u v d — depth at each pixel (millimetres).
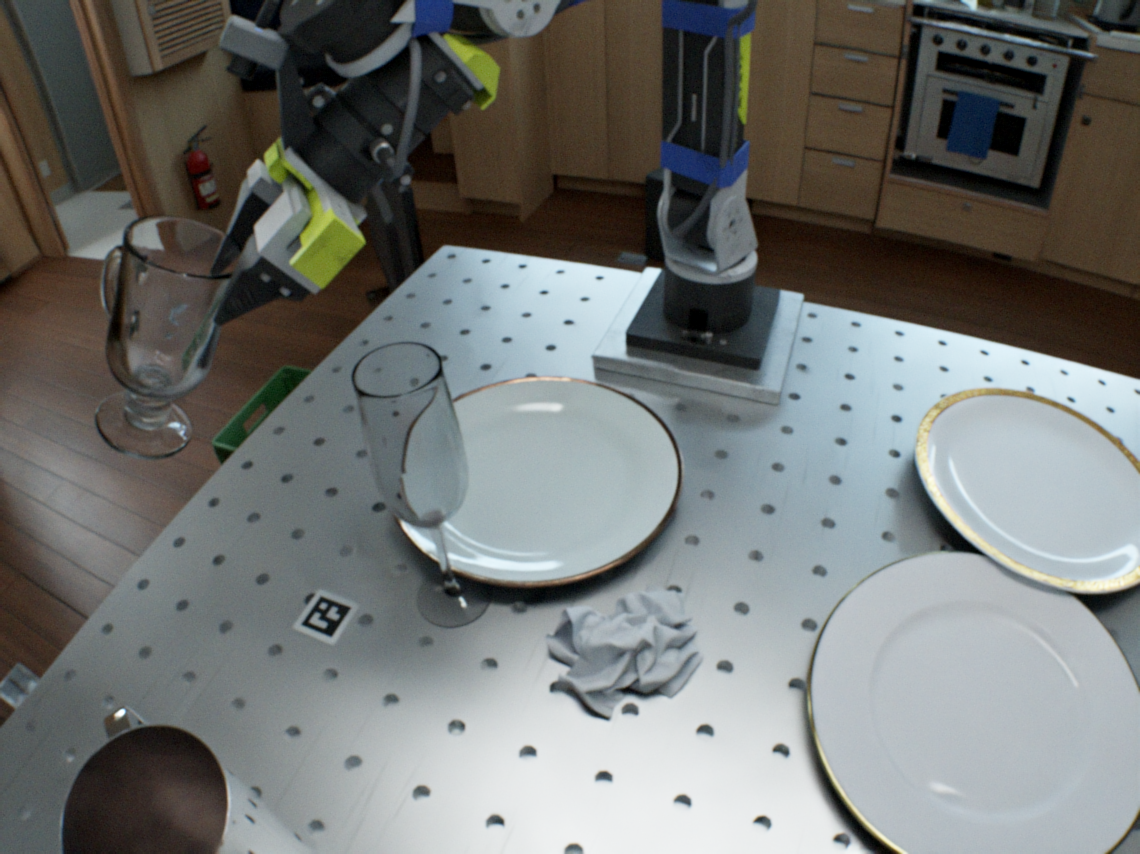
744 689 478
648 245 2381
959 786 398
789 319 782
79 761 429
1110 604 495
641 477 619
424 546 557
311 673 497
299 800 422
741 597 536
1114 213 2026
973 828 370
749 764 436
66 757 434
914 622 497
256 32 318
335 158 373
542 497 612
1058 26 1768
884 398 703
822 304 2173
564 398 696
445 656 508
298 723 466
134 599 544
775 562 559
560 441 663
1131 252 2077
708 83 567
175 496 1651
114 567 1480
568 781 434
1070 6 1961
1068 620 472
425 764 444
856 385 720
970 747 417
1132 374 1875
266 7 325
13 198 2659
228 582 560
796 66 2191
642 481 615
